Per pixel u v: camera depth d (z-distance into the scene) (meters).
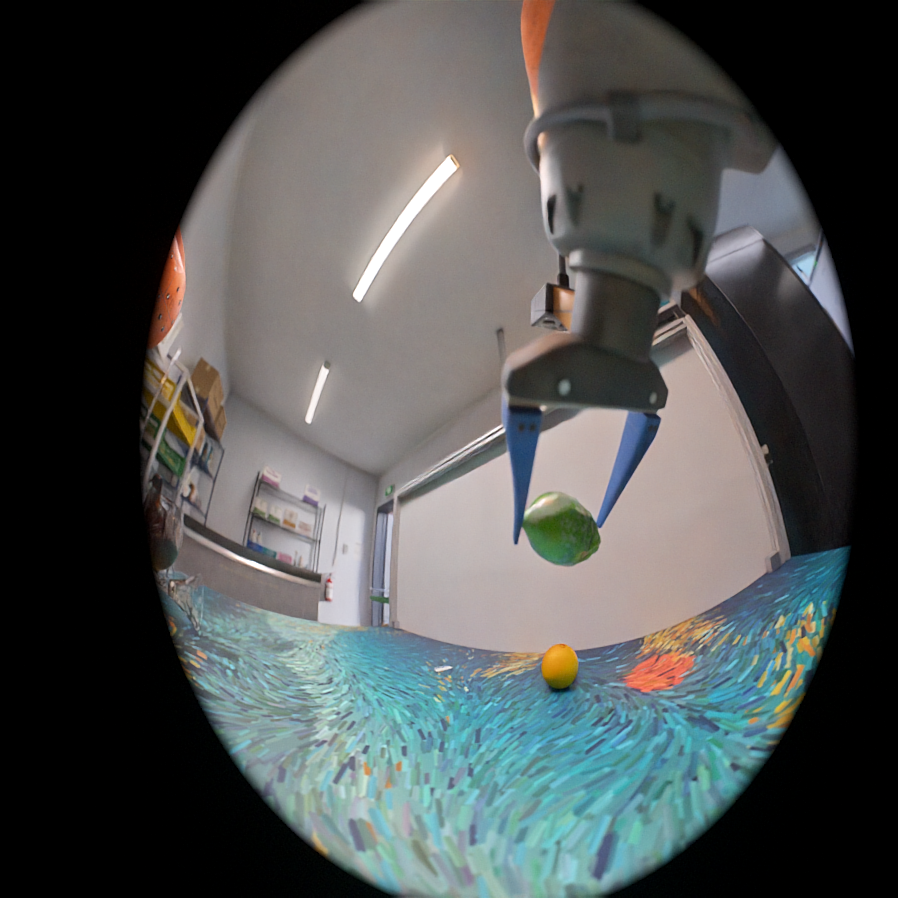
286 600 0.824
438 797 0.093
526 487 0.134
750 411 0.568
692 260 0.052
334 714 0.167
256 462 1.826
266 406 1.974
